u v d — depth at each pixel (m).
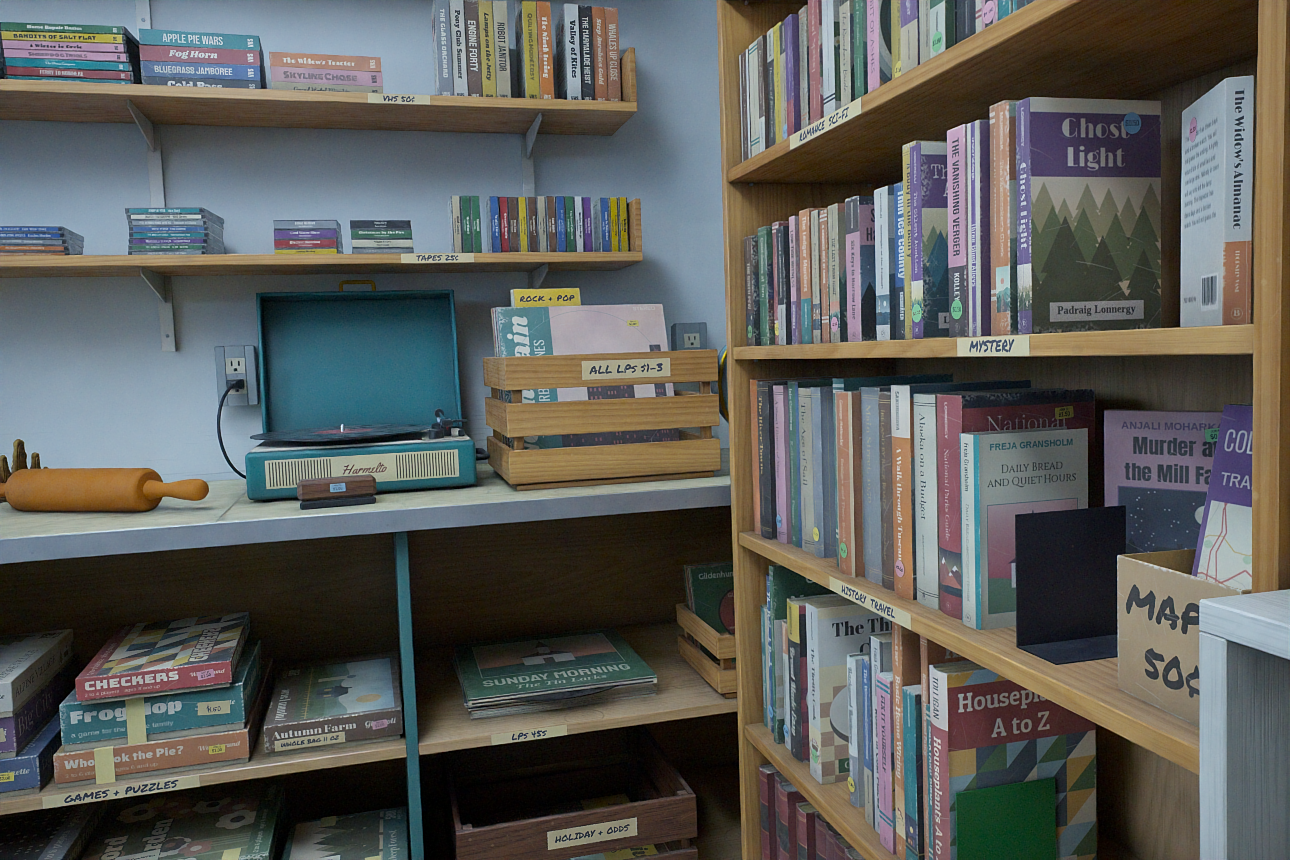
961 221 0.954
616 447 1.630
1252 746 0.575
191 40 1.706
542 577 2.082
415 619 2.018
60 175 1.822
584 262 1.879
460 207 1.833
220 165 1.890
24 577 1.829
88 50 1.652
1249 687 0.572
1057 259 0.878
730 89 1.501
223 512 1.482
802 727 1.417
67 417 1.849
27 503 1.539
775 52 1.386
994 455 0.970
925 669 1.084
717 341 2.172
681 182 2.128
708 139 2.138
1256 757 0.576
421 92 1.977
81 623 1.858
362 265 1.787
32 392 1.831
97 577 1.860
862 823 1.235
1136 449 0.979
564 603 2.098
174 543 1.377
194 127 1.874
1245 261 0.712
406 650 1.502
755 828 1.587
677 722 2.181
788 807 1.481
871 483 1.181
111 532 1.356
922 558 1.076
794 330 1.362
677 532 2.154
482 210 2.022
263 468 1.560
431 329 1.948
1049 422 1.024
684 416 1.657
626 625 2.131
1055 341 0.802
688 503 1.570
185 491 1.479
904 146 1.059
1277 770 0.581
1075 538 0.929
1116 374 1.127
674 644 1.980
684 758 2.190
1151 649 0.763
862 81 1.143
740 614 1.558
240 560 1.924
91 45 1.652
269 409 1.860
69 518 1.480
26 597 1.832
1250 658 0.571
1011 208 0.886
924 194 1.020
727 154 1.506
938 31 0.977
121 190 1.849
